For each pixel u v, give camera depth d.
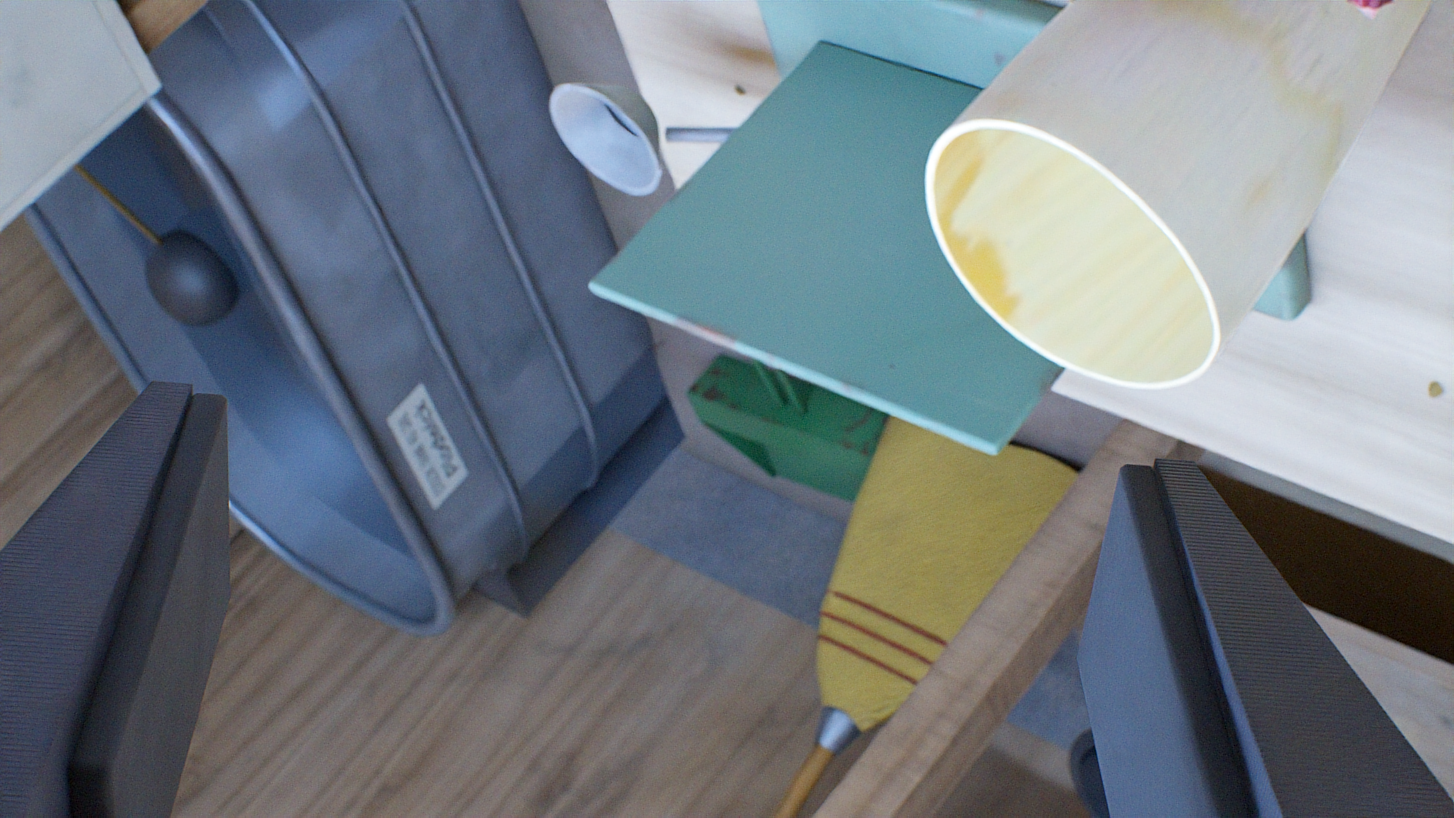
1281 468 0.745
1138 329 0.552
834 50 0.710
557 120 0.748
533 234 2.720
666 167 2.636
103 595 0.115
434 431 2.698
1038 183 0.565
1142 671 0.129
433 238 2.595
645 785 2.801
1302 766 0.112
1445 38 0.572
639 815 2.775
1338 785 0.111
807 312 0.638
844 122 0.686
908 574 2.520
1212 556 0.128
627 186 0.750
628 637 2.959
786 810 2.450
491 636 3.017
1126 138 0.494
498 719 2.924
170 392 0.134
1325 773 0.112
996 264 0.558
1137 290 0.560
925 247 0.643
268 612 3.145
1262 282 0.516
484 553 2.859
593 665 2.943
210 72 2.323
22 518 2.958
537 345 2.790
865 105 0.689
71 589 0.116
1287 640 0.122
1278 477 2.307
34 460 2.943
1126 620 0.133
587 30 2.533
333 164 2.444
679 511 3.076
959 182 0.544
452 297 2.649
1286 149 0.511
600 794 2.809
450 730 2.932
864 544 2.565
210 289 2.724
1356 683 0.119
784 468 2.987
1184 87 0.502
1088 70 0.504
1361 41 0.530
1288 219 0.515
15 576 0.116
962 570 2.499
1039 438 2.541
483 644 3.012
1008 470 2.539
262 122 2.358
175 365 3.007
